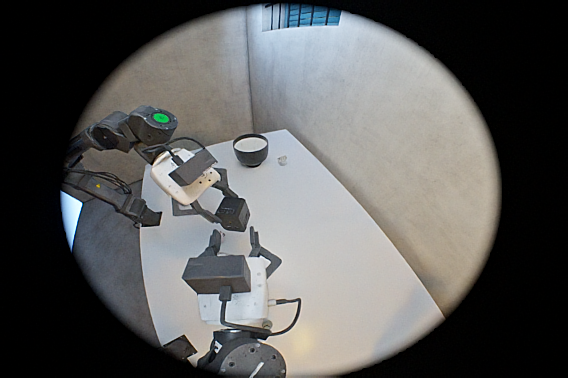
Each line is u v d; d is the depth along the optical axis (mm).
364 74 407
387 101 395
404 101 348
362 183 662
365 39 322
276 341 336
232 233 552
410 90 315
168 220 565
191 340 313
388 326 351
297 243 540
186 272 134
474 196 270
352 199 671
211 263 148
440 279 404
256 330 107
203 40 834
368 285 445
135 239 1232
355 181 699
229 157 811
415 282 439
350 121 572
